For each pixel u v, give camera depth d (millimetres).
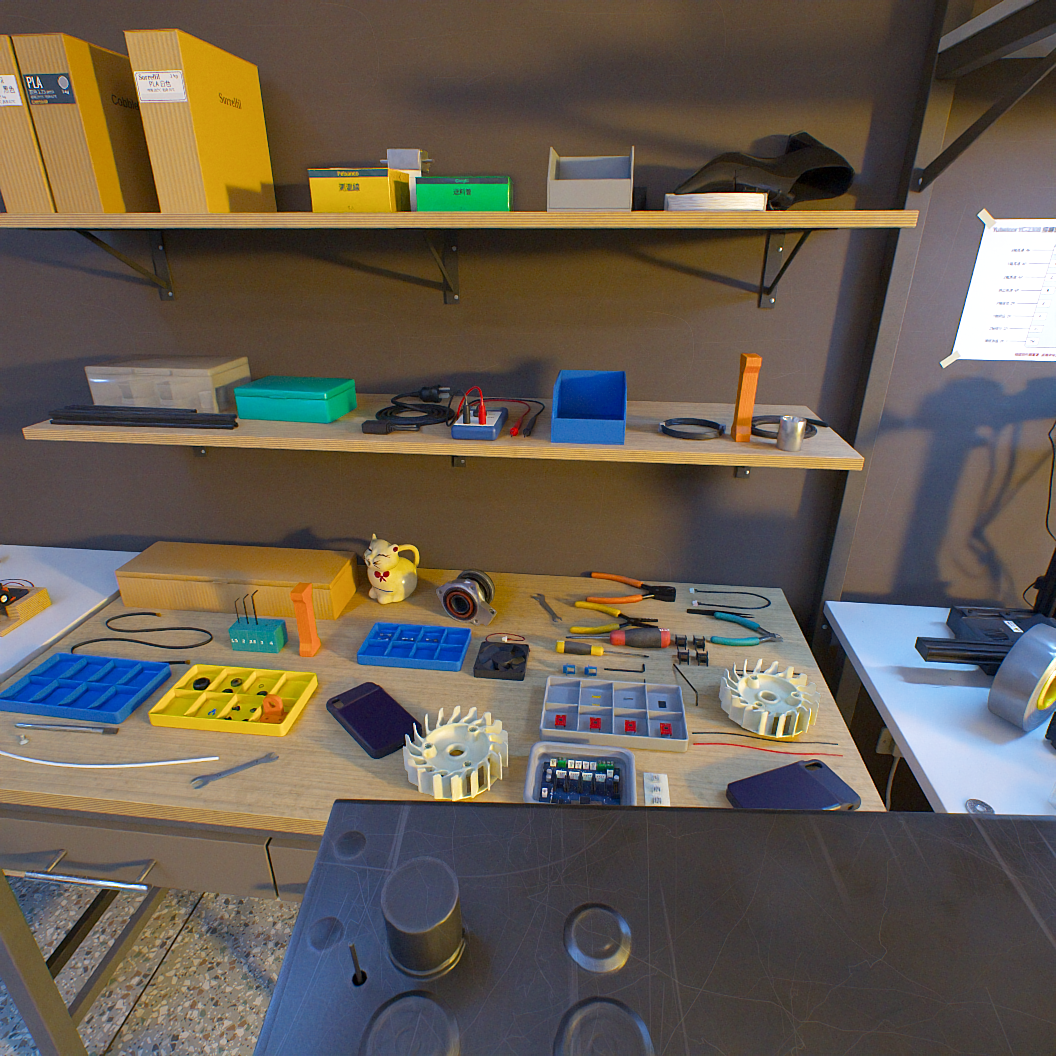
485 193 836
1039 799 817
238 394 1058
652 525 1291
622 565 1334
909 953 133
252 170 1023
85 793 825
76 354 1287
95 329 1262
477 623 1175
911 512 1220
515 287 1141
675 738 909
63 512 1442
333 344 1219
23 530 1474
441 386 1227
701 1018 124
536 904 142
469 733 868
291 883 859
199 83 884
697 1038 121
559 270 1121
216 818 807
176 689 982
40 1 1049
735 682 980
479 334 1181
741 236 1068
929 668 1062
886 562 1265
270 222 858
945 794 824
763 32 957
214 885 879
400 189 876
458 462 1281
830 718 953
